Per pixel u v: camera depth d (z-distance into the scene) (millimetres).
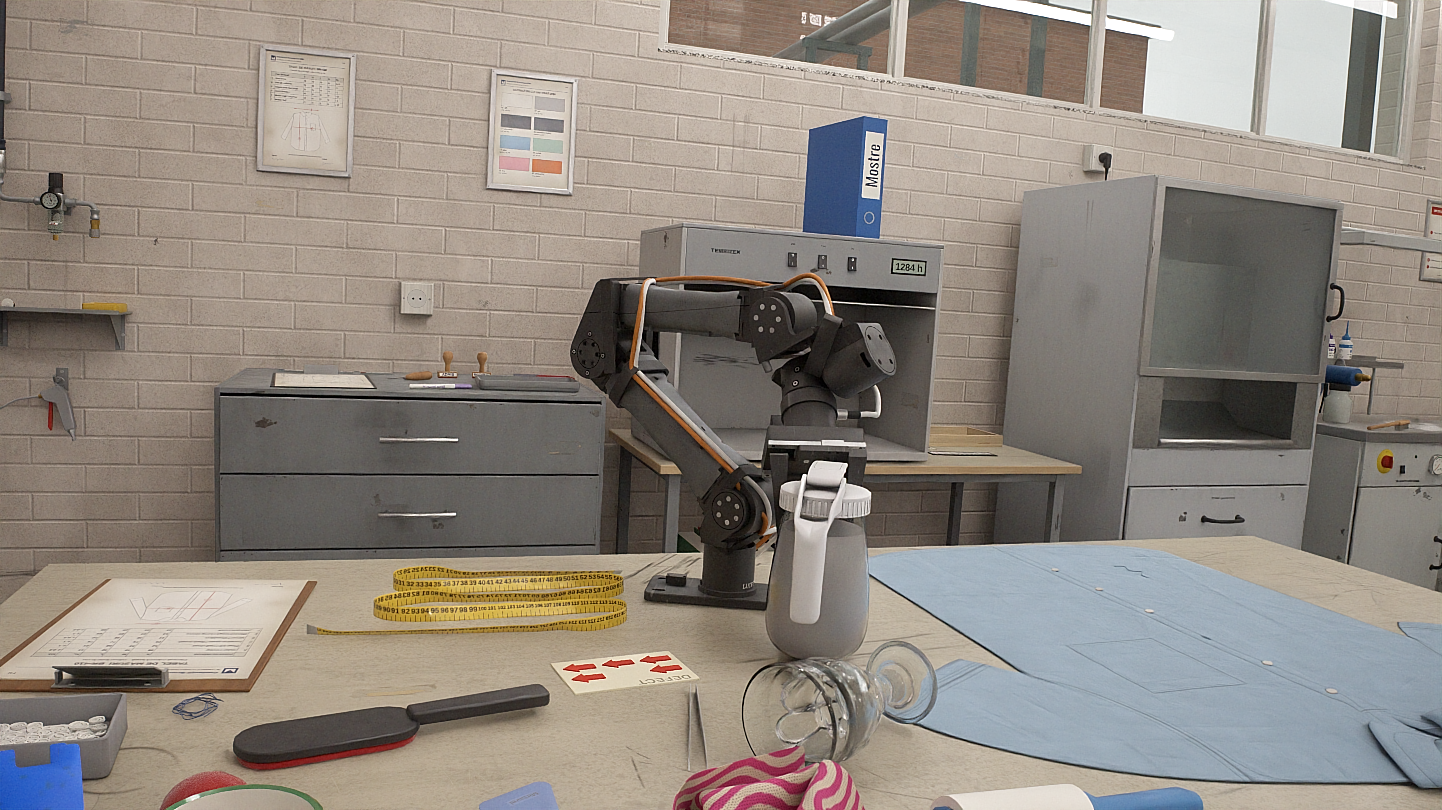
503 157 2791
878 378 1047
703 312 1143
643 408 1200
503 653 959
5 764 434
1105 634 1109
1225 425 3080
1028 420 3158
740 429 2870
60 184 2412
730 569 1147
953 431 3209
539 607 1078
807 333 1058
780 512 1019
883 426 2846
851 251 2489
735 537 1165
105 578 1098
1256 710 904
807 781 666
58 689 794
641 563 1313
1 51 2333
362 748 732
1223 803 730
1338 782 766
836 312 2940
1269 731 857
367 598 1096
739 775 679
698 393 2839
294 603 1053
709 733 810
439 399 2709
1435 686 983
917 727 844
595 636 1024
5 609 974
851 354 1040
